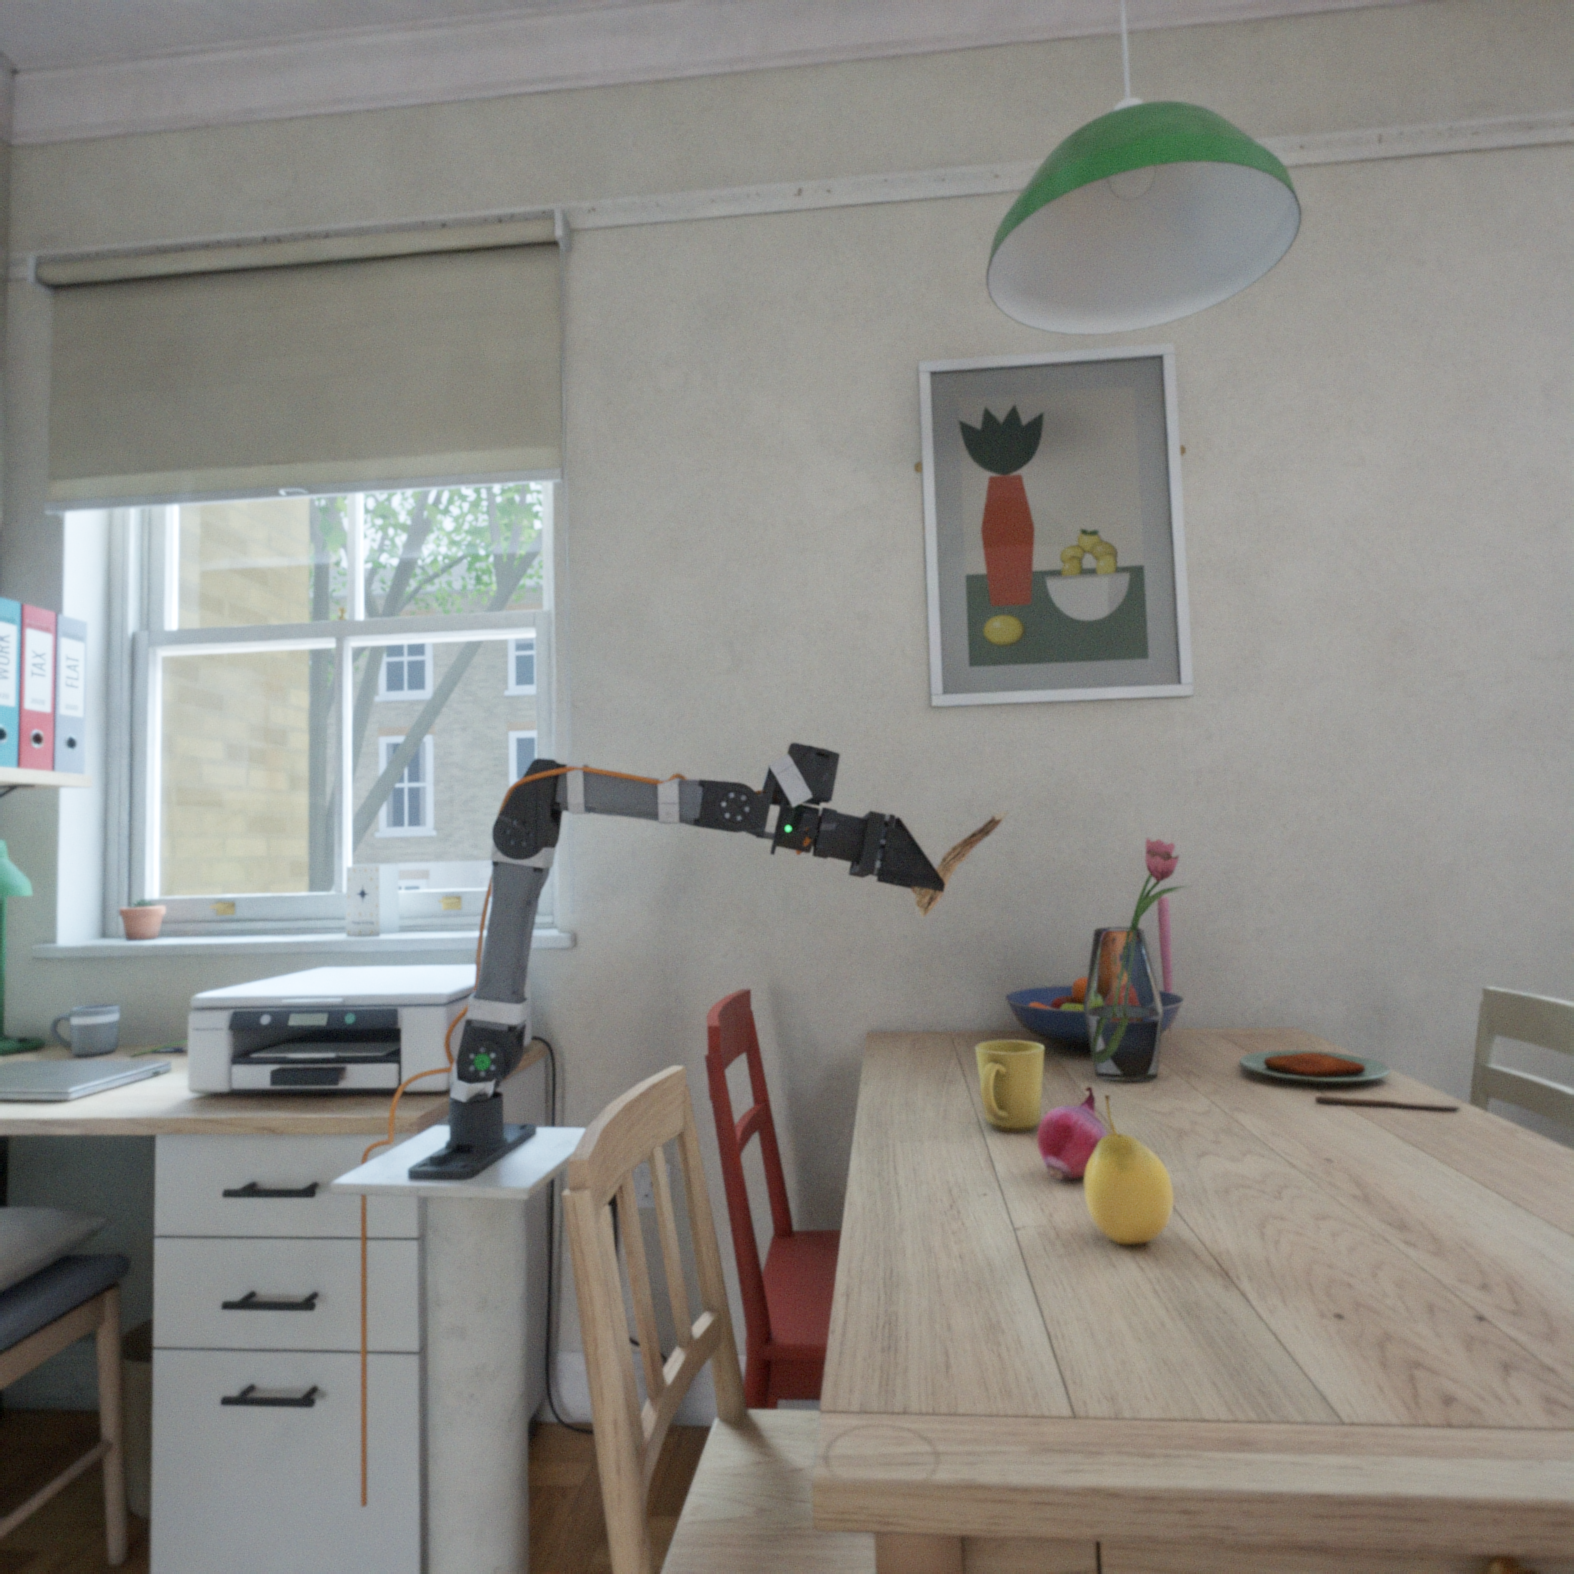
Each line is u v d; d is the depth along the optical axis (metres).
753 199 2.115
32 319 2.276
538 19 2.108
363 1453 1.195
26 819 2.200
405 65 2.181
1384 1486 0.557
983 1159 1.154
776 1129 2.003
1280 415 1.996
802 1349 1.339
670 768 2.069
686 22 2.105
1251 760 1.960
